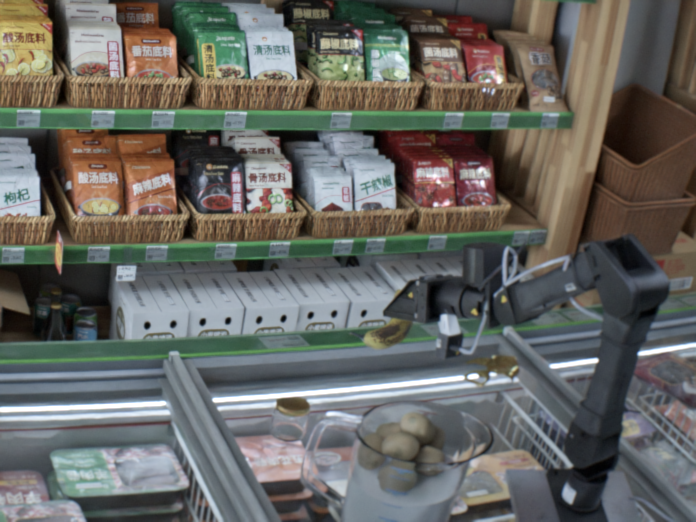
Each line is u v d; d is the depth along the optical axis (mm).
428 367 2118
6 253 3020
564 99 3382
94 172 3163
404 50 3221
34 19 2995
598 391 1536
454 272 3491
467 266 1785
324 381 2051
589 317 2263
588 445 1547
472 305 1781
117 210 3146
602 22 3217
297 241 3225
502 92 3246
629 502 1601
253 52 3120
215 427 1770
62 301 3394
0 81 2869
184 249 3145
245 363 2007
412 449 1418
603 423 1530
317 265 3529
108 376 1958
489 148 3813
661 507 1603
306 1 3371
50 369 1948
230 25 3187
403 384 2097
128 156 3208
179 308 3184
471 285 1795
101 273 3630
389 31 3229
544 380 1999
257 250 3203
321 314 3302
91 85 2938
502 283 1756
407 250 3330
